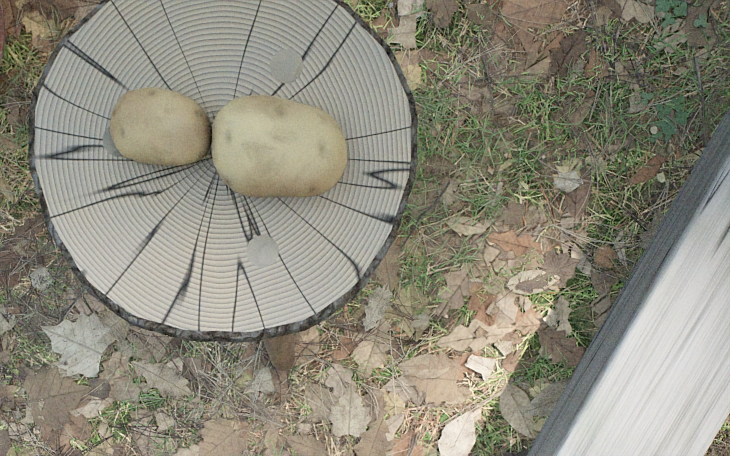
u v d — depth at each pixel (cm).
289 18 74.6
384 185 75.5
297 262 76.0
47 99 75.3
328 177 71.1
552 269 110.8
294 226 75.8
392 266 111.0
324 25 74.6
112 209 75.9
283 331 76.8
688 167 110.0
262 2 74.6
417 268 111.2
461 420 112.3
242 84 75.0
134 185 75.7
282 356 104.4
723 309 102.4
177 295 76.3
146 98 71.4
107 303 76.8
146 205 75.8
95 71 75.1
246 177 71.1
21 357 112.7
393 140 75.2
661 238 107.6
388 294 111.3
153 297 76.4
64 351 112.4
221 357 112.3
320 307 76.2
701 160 108.8
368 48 74.7
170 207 75.8
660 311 102.5
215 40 74.8
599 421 103.5
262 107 70.2
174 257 76.1
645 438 103.6
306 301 76.2
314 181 70.7
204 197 75.7
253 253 75.9
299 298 76.2
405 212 110.7
